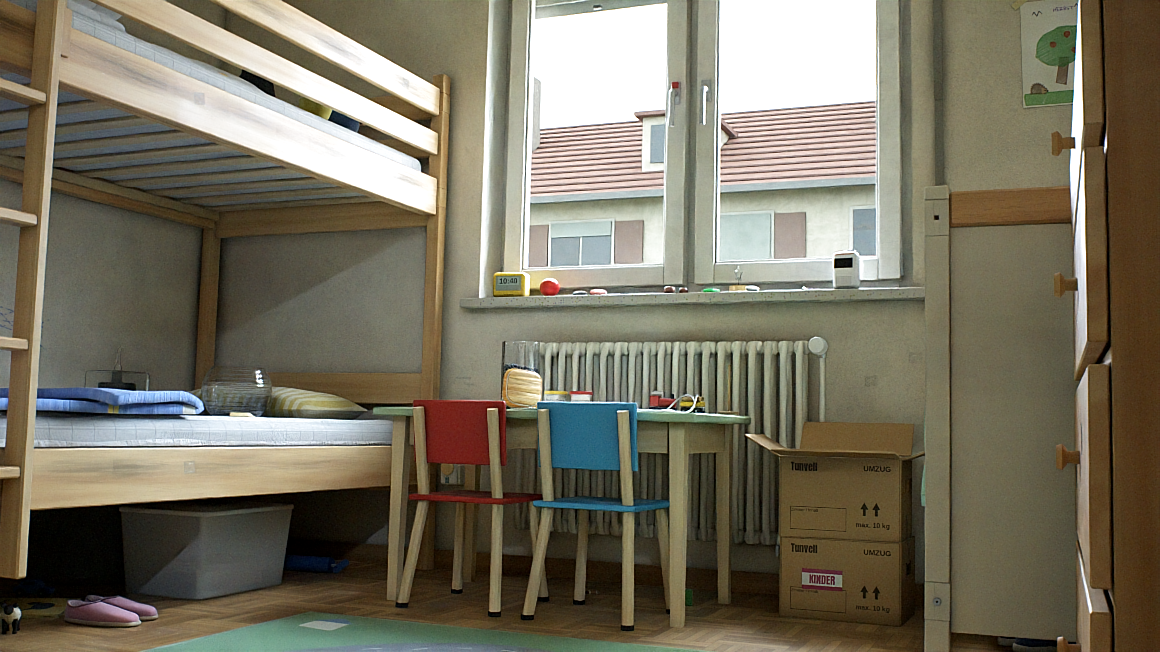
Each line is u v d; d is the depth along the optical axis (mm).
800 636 2569
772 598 3148
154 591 2978
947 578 1850
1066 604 1788
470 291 3687
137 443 2505
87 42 2351
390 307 3799
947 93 3163
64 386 3489
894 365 3151
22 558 2119
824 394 3153
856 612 2763
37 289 2162
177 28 2603
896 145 3285
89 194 3499
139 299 3785
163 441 2581
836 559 2796
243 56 2818
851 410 3185
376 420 3509
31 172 2188
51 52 2200
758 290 3463
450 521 3638
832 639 2539
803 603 2819
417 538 2875
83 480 2329
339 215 3847
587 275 3623
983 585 1839
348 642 2337
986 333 1874
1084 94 1042
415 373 3678
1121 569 992
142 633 2397
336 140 3177
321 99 3119
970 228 1899
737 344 3243
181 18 2616
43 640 2285
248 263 4045
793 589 2833
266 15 2901
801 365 3150
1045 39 3071
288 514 3880
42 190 2176
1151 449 992
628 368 3346
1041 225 1856
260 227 3972
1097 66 1040
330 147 3150
